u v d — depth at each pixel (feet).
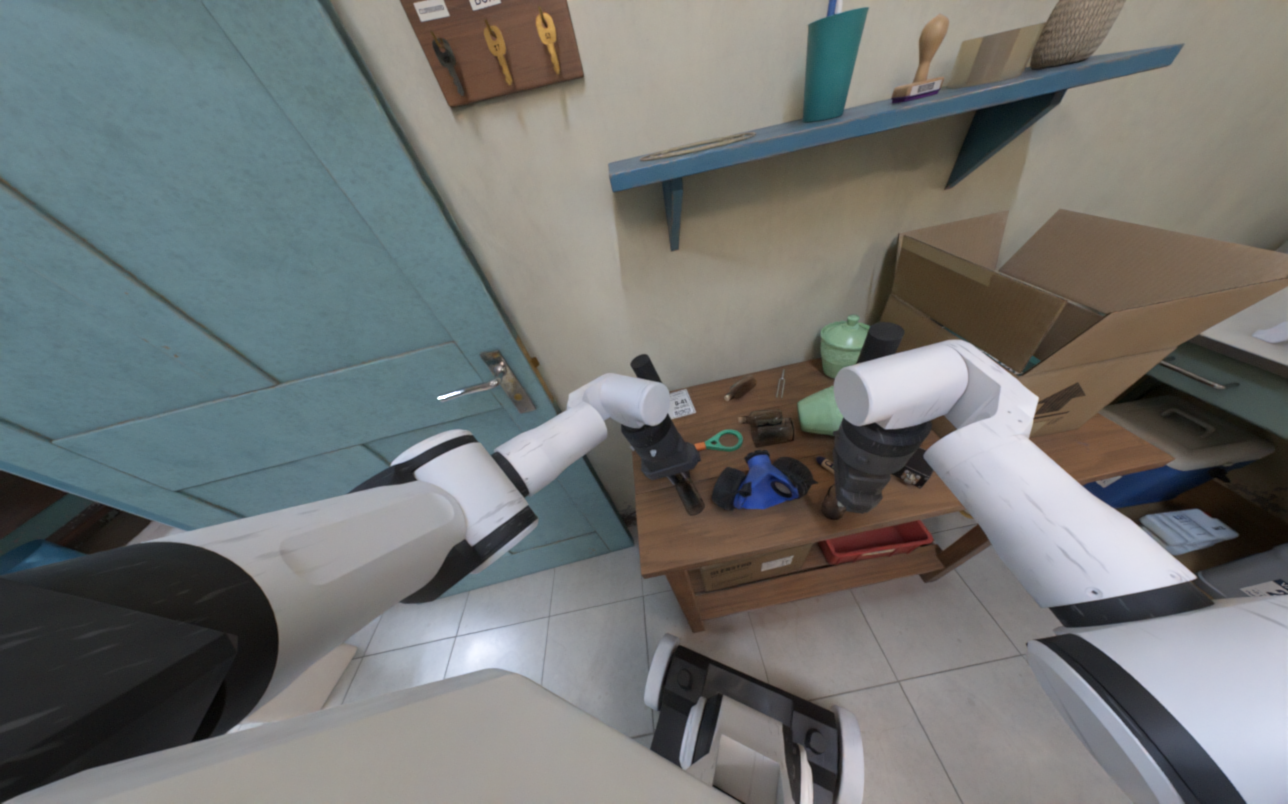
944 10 1.524
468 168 1.668
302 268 1.577
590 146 1.679
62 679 0.229
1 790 0.186
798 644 3.475
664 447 1.718
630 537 4.406
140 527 6.619
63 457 1.969
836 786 2.447
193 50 1.096
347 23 1.299
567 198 1.823
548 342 2.446
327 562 0.518
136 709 0.239
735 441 2.379
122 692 0.236
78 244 1.346
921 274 1.972
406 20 1.315
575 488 3.284
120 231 1.362
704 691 2.853
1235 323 2.316
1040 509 0.688
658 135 1.689
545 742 0.174
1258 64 1.868
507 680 0.212
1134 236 1.709
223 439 2.103
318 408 2.087
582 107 1.572
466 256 1.672
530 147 1.647
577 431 1.283
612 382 1.546
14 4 0.979
